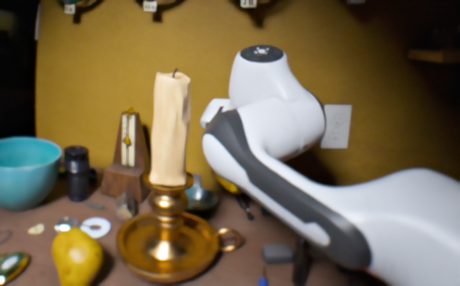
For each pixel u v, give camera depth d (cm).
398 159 64.0
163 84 45.8
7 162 57.4
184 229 49.9
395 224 19.8
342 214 22.1
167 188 43.0
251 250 45.9
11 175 46.0
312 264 41.7
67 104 82.0
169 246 42.3
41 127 82.9
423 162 62.5
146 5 75.3
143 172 65.5
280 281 38.3
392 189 22.4
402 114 65.6
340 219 21.8
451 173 60.7
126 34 81.3
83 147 61.7
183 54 77.7
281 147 35.0
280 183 27.2
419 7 68.2
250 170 30.2
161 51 78.9
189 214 53.4
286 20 74.2
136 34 80.7
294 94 39.9
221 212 59.8
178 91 45.4
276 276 39.3
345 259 20.8
